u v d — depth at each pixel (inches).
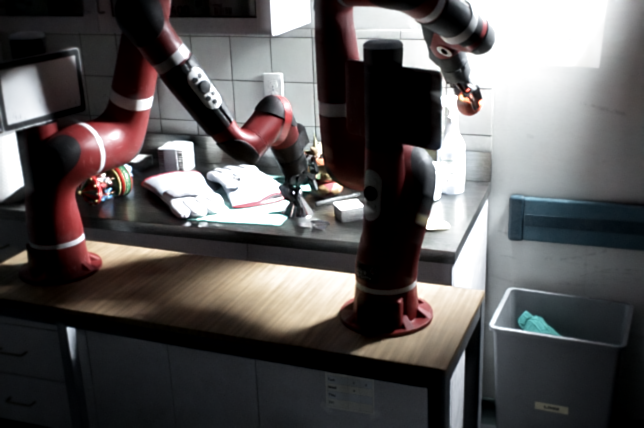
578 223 106.37
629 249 105.61
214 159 120.55
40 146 81.25
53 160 79.16
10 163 105.47
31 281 83.60
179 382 105.92
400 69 66.86
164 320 75.33
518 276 112.28
